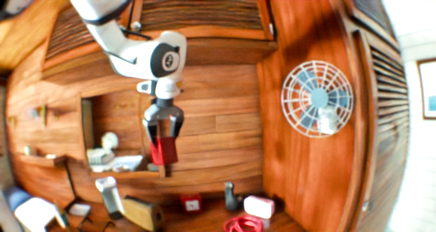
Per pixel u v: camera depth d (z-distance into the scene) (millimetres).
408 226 267
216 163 859
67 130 656
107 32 262
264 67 804
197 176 838
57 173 604
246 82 888
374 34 346
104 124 714
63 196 605
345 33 307
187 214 710
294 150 610
